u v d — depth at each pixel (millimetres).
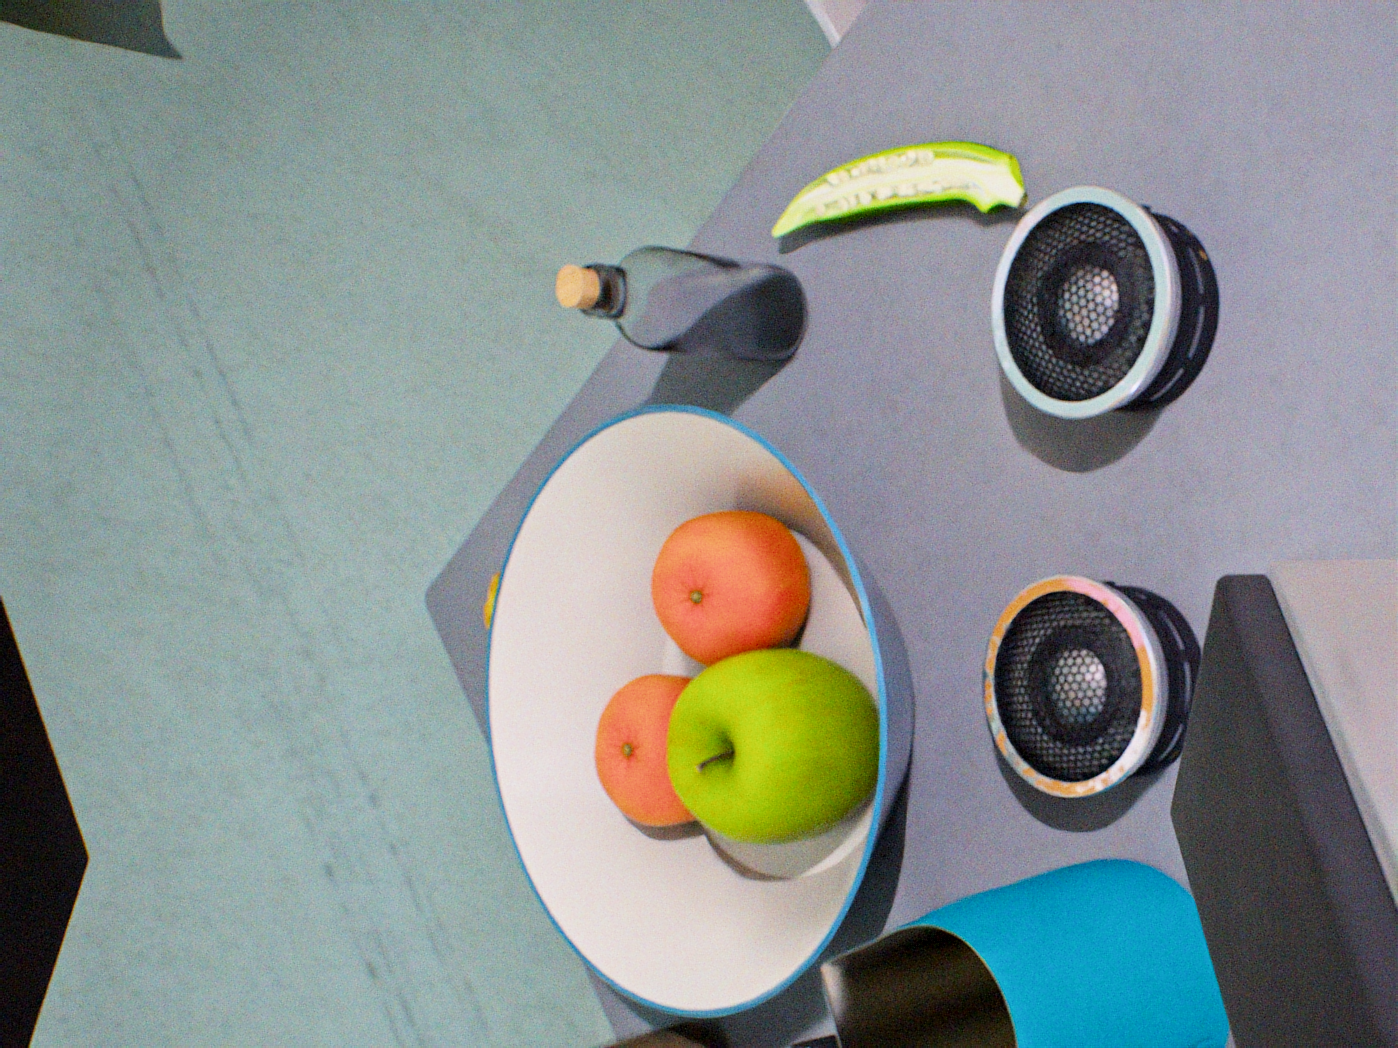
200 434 942
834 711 695
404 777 900
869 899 745
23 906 60
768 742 677
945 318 703
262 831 834
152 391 939
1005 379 686
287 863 833
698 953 747
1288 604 65
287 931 814
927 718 720
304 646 907
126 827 795
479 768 932
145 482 904
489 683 791
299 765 866
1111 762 619
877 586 707
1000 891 605
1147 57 639
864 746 704
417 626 959
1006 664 635
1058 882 618
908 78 708
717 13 1546
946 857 717
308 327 1033
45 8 1047
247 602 901
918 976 633
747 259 769
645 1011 837
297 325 1029
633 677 804
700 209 1358
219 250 1024
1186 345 615
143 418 925
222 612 888
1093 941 591
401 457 1021
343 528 966
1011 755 646
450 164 1199
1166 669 618
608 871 783
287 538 939
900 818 732
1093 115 655
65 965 745
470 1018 847
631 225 1290
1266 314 615
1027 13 671
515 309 1157
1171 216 636
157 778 817
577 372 1160
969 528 701
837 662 739
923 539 716
